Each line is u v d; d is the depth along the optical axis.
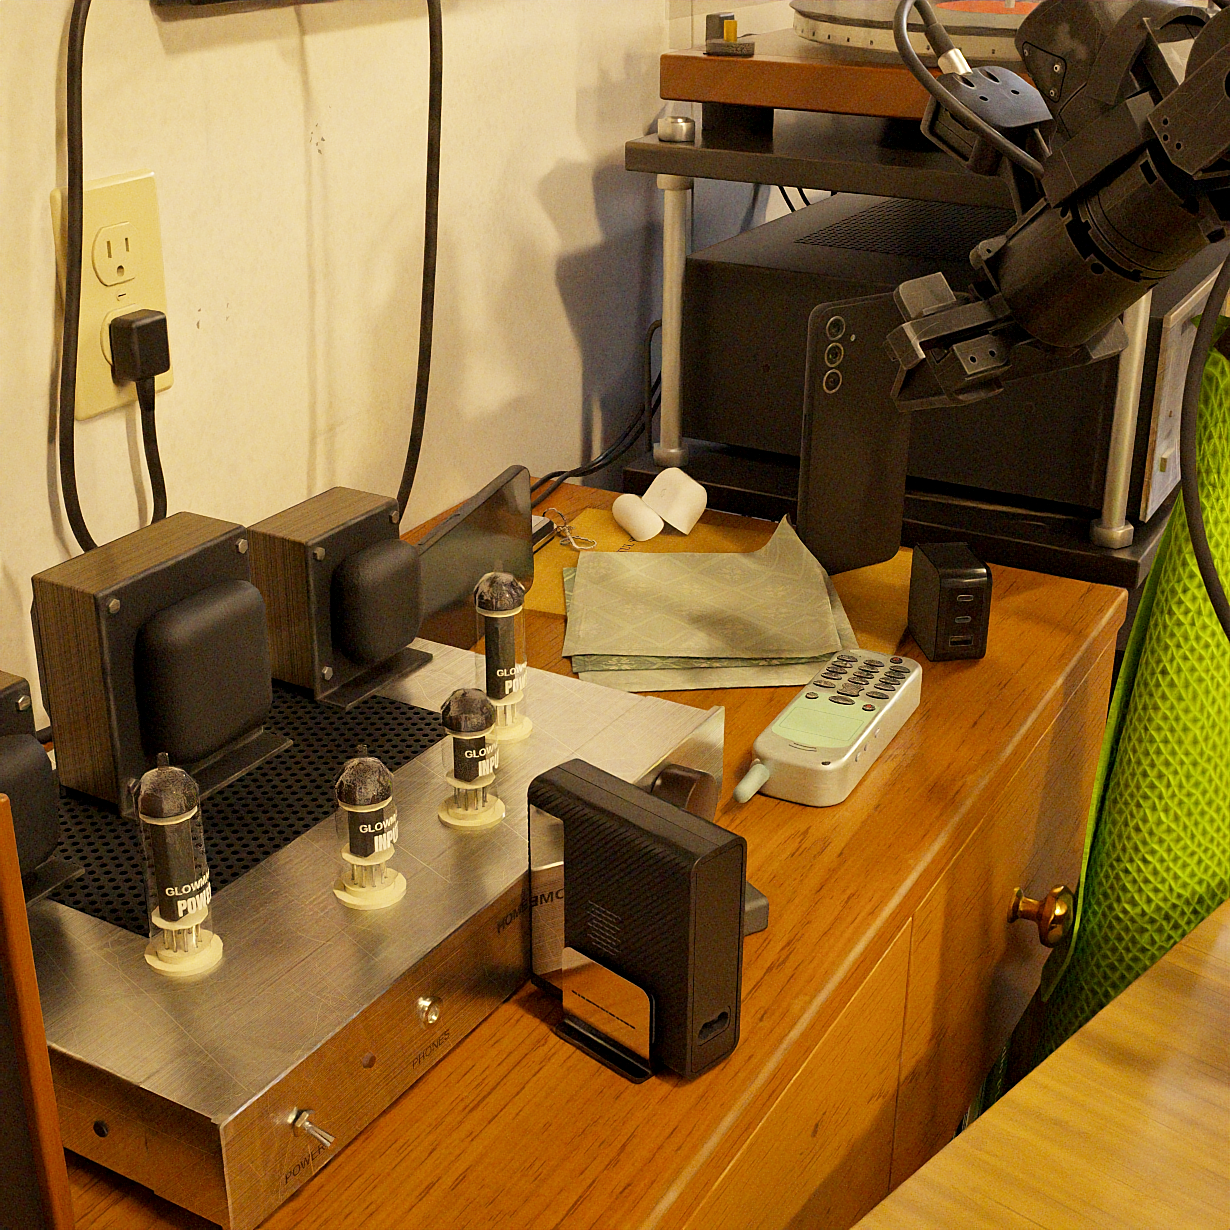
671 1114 0.632
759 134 1.187
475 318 1.199
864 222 1.331
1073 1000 0.984
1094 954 0.967
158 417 0.947
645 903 0.629
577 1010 0.668
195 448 0.978
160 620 0.690
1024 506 1.176
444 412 1.189
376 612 0.795
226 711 0.716
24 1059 0.477
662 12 1.342
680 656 0.973
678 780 0.752
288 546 0.784
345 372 1.084
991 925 0.934
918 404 0.853
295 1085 0.570
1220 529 0.887
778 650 0.976
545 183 1.244
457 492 1.222
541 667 0.970
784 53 1.184
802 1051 0.685
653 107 1.359
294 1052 0.574
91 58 0.855
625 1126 0.626
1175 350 1.100
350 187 1.053
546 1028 0.677
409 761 0.759
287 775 0.746
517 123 1.197
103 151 0.874
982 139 0.780
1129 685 0.949
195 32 0.914
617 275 1.361
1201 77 0.667
